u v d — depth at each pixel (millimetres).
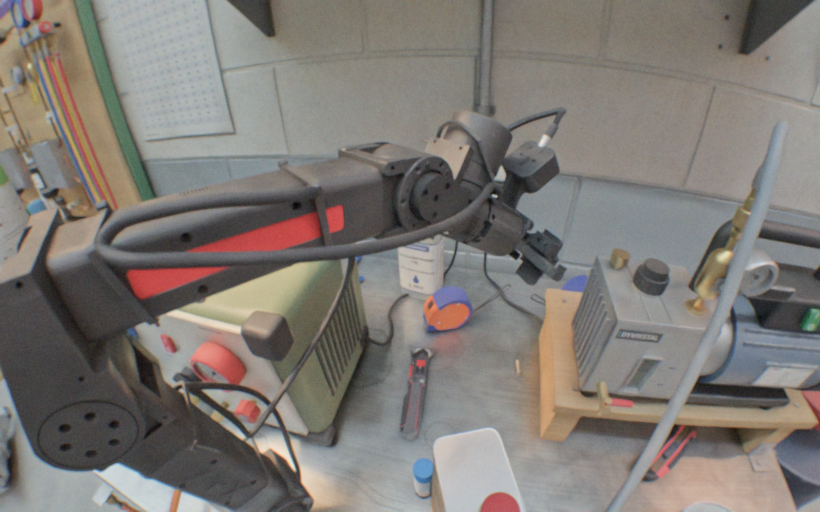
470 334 644
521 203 699
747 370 279
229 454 215
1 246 543
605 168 604
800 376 260
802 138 433
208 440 197
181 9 594
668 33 432
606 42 476
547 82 545
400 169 214
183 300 147
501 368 574
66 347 99
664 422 214
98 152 843
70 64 667
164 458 168
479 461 271
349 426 490
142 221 112
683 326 276
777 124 166
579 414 382
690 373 204
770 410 323
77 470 114
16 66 697
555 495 386
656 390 334
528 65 537
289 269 385
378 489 409
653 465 388
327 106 678
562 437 442
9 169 949
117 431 126
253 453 270
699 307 288
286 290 354
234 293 350
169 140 841
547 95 558
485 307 705
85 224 125
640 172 586
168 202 116
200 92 716
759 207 168
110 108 753
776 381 274
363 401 528
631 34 454
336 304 344
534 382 544
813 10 313
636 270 325
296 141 747
